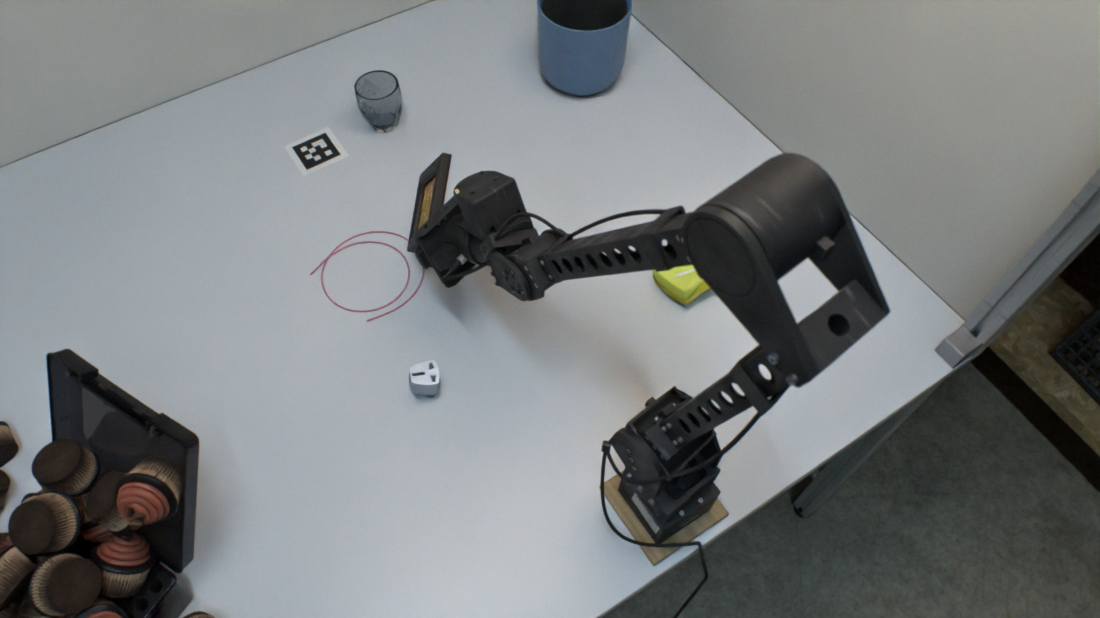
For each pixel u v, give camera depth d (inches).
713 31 51.96
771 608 64.56
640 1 57.74
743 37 49.62
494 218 34.58
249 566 36.42
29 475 38.89
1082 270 72.55
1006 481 70.60
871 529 68.23
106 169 50.68
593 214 48.40
